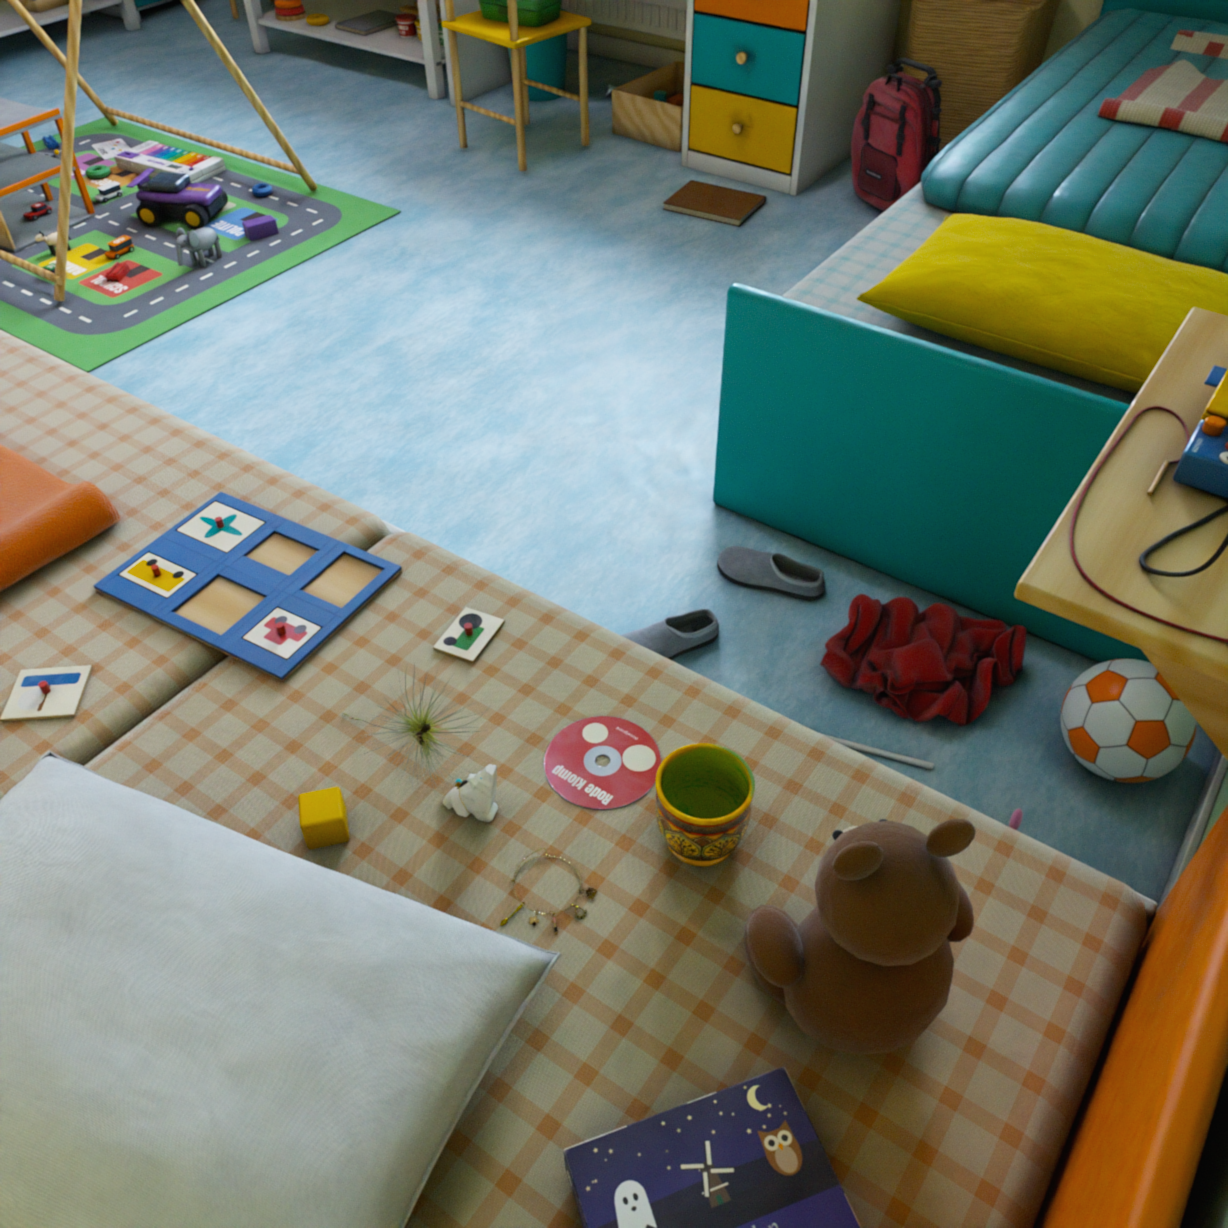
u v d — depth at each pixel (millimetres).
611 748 1108
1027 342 1582
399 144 3289
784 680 1689
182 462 1472
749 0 2750
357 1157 731
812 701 1657
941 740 1601
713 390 2288
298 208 2945
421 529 1960
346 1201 715
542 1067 873
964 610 1800
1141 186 1945
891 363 1608
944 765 1567
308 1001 800
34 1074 754
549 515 1987
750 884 994
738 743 1114
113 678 1184
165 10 4336
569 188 3045
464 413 2230
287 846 1026
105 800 950
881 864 740
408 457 2120
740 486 1935
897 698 1611
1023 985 921
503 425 2198
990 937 954
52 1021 781
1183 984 716
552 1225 789
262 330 2481
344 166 3168
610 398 2268
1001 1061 874
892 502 1758
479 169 3146
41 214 2893
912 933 731
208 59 3886
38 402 1581
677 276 2660
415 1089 773
